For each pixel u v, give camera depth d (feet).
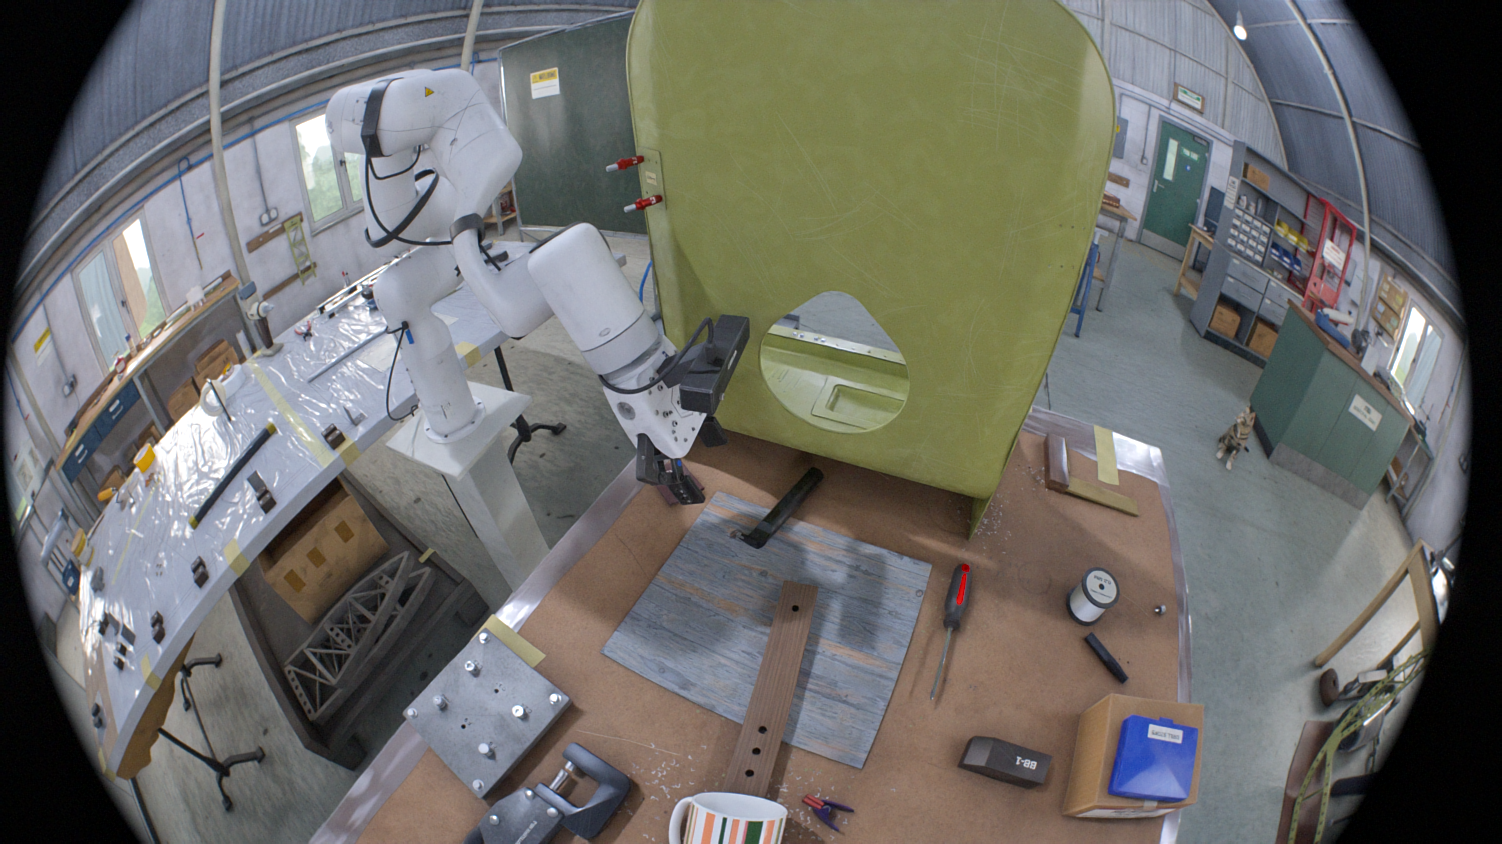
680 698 1.530
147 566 1.473
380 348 3.831
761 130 1.243
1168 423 6.615
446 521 5.314
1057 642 1.573
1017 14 0.721
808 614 1.712
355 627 3.380
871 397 2.699
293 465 2.578
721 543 2.065
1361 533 3.241
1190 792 0.708
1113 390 7.397
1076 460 2.400
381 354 3.740
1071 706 1.335
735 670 1.610
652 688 1.557
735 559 2.000
